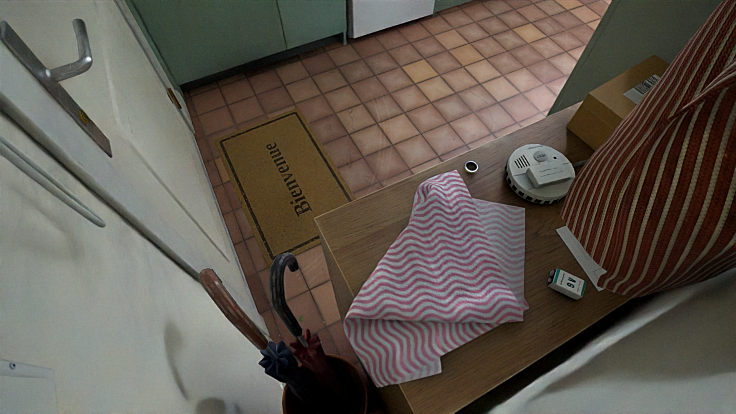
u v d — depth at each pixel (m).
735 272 0.364
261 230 1.538
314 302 1.392
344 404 1.018
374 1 1.968
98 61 0.749
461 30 2.228
